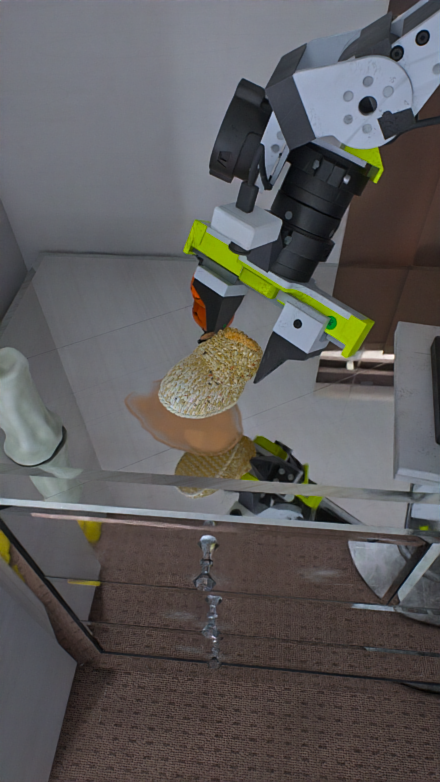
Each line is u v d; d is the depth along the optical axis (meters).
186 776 0.983
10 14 0.521
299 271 0.410
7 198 0.684
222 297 0.452
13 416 0.448
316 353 0.435
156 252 0.728
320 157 0.364
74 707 1.062
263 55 0.528
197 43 0.526
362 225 0.722
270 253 0.377
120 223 0.697
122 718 1.048
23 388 0.439
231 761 0.997
